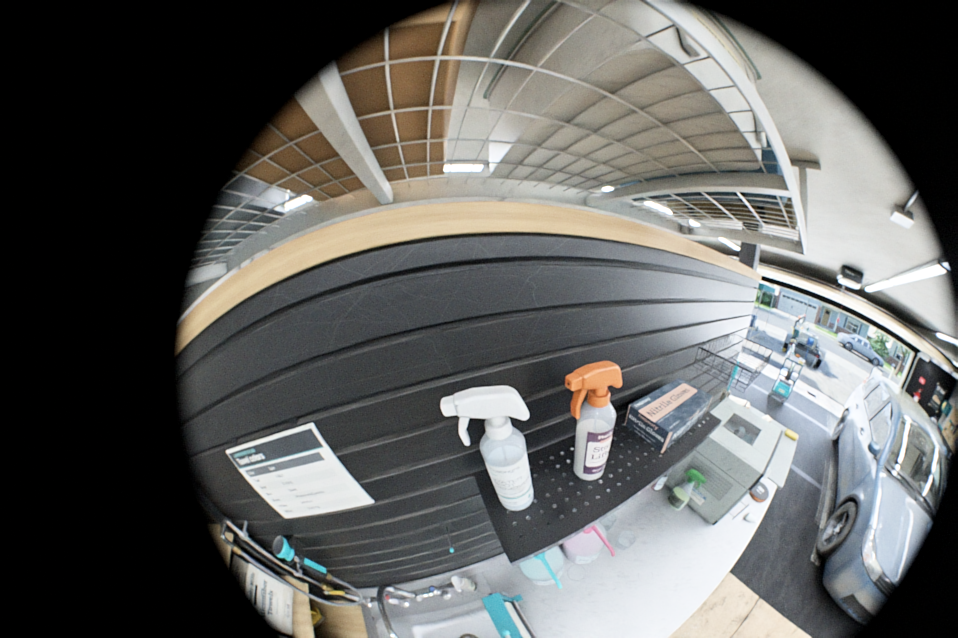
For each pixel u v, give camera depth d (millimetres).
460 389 308
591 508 336
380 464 273
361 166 140
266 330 104
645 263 392
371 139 116
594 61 73
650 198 566
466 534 474
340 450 229
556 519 316
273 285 95
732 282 678
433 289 230
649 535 777
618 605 514
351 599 281
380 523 310
